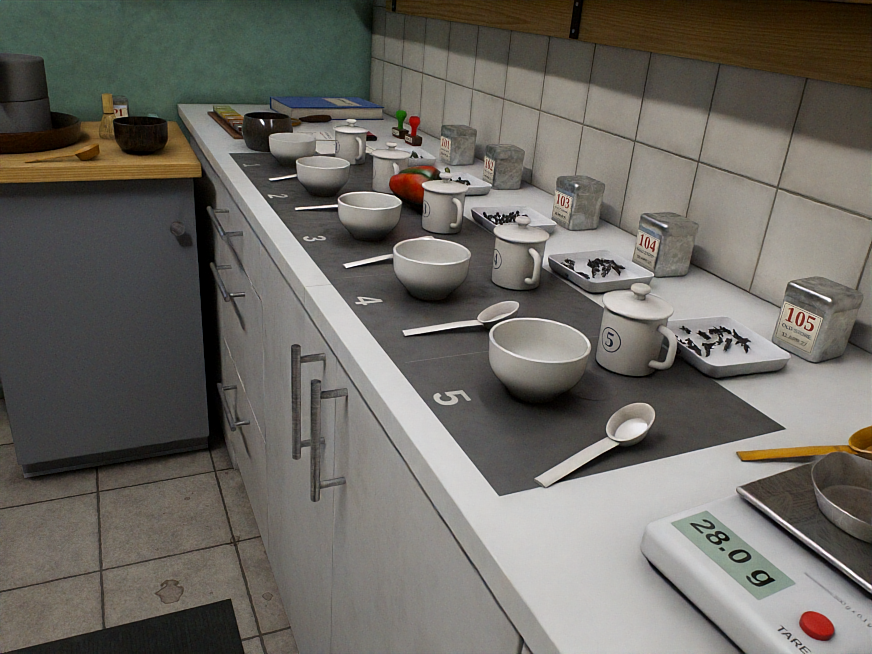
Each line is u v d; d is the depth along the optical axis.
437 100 1.856
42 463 1.904
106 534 1.734
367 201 1.123
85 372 1.786
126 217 1.676
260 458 1.499
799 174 0.911
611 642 0.431
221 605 1.563
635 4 1.141
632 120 1.188
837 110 0.853
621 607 0.457
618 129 1.222
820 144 0.879
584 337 0.692
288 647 1.481
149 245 1.724
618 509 0.547
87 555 1.666
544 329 0.724
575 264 1.045
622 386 0.727
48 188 1.582
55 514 1.781
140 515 1.805
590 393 0.708
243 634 1.502
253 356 1.439
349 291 0.896
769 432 0.667
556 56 1.362
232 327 1.667
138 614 1.525
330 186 1.262
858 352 0.850
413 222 1.185
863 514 0.486
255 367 1.432
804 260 0.918
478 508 0.536
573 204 1.194
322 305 0.852
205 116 1.929
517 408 0.672
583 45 1.284
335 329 0.795
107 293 1.729
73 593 1.560
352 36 2.215
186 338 1.859
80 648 1.431
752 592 0.430
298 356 0.904
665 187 1.135
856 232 0.848
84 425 1.842
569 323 0.860
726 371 0.752
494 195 1.390
